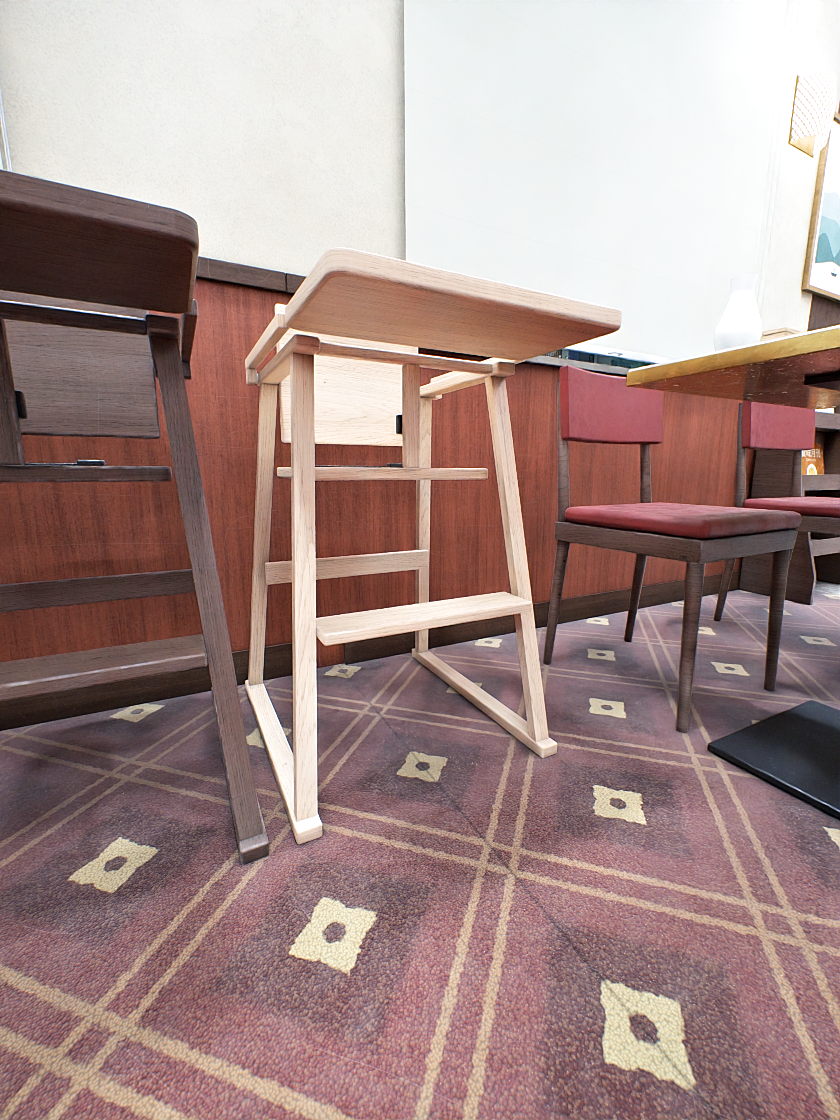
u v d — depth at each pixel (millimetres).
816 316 2258
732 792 853
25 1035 483
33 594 901
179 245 437
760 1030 491
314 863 695
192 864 692
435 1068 458
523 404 1557
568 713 1127
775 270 2055
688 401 1932
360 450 1326
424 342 768
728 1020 500
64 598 925
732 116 1747
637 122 1550
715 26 1640
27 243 435
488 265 1383
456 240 1325
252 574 1140
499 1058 466
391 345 1112
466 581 1568
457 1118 423
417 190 1253
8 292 793
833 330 617
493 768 918
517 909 624
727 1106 432
